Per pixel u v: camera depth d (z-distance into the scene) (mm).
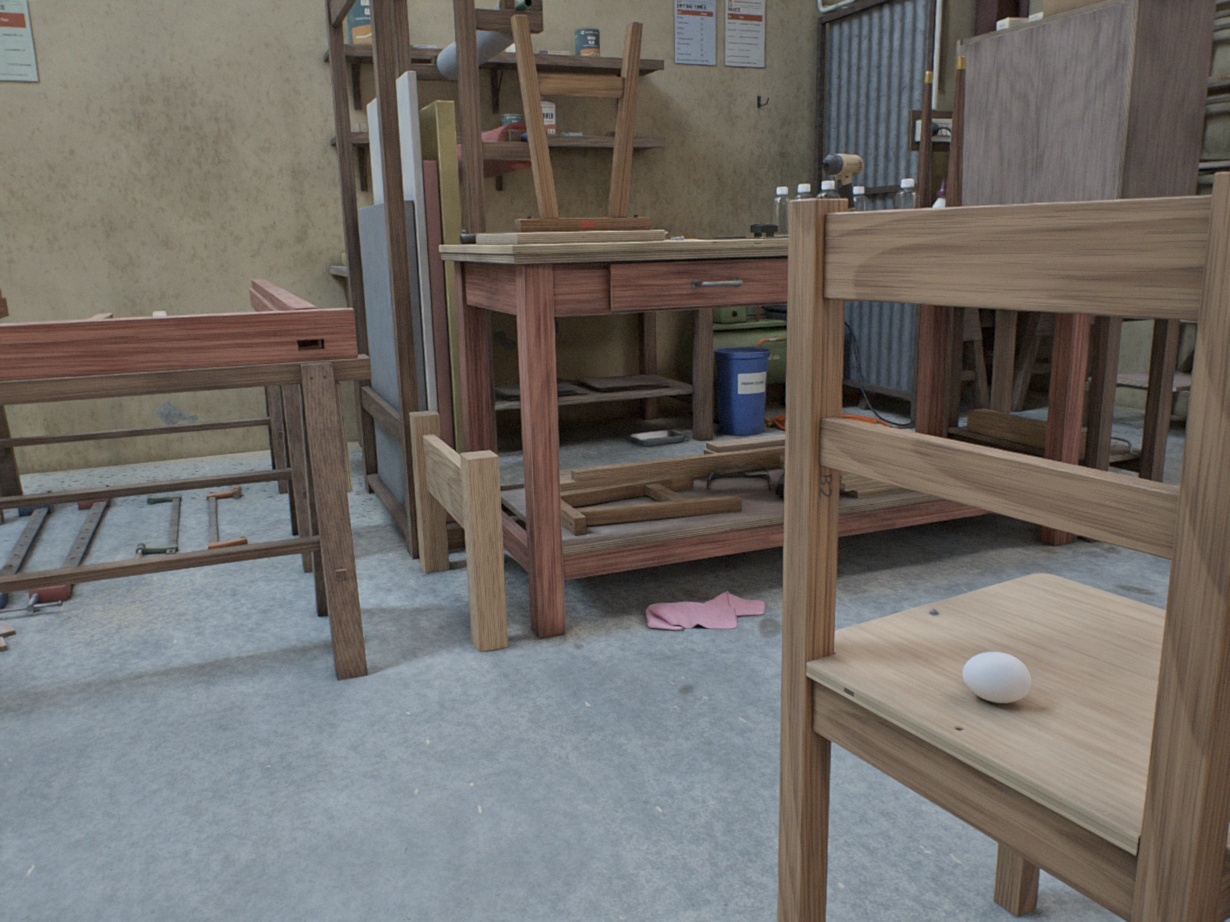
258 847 1423
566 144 4146
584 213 4467
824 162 2622
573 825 1460
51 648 2150
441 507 2560
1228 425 588
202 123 3807
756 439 2869
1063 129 2636
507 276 2110
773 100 4713
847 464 890
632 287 2046
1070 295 676
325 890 1325
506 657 2052
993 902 1273
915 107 4183
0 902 1316
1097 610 1078
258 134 3890
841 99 4644
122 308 3830
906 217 792
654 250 2029
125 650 2131
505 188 4307
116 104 3686
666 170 4576
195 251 3888
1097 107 2530
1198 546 613
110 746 1721
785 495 958
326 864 1381
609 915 1264
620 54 4382
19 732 1779
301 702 1871
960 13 5014
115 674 2012
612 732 1731
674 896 1298
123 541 2923
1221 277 580
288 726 1779
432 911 1279
